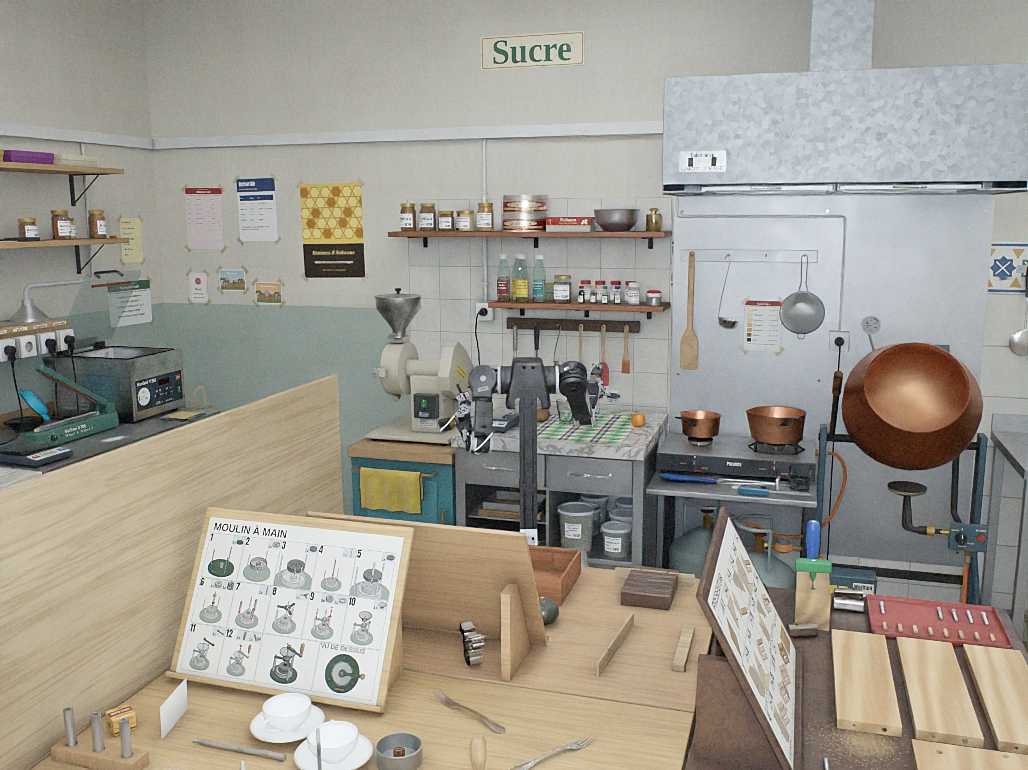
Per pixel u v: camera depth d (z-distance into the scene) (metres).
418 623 1.950
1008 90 2.908
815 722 1.601
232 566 1.794
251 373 4.609
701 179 3.230
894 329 3.692
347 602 1.709
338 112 4.238
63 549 1.531
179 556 1.828
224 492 1.965
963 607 2.048
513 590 1.743
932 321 3.646
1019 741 1.504
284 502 2.201
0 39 3.661
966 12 3.435
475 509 3.788
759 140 3.152
